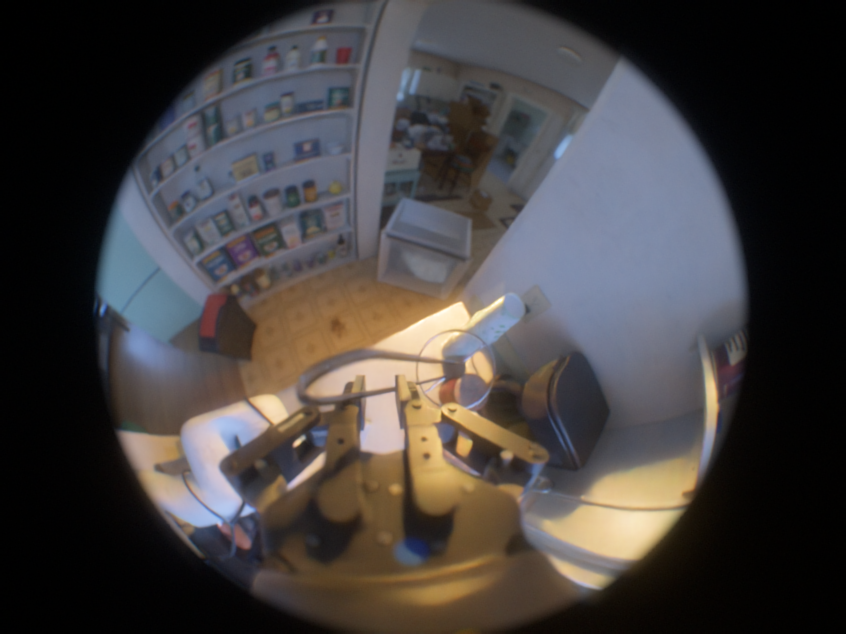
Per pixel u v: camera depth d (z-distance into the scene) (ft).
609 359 1.024
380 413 1.643
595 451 0.989
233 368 3.535
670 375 0.525
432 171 9.503
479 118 5.799
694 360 0.313
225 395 3.152
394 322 5.300
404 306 5.584
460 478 0.166
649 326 0.679
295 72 0.797
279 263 4.481
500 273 1.734
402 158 4.069
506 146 15.619
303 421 0.228
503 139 14.976
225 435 0.449
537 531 0.636
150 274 1.228
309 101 1.509
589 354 1.186
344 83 1.565
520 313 1.127
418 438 0.212
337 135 2.562
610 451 0.840
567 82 2.589
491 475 0.188
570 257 1.088
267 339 4.175
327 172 3.221
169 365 2.496
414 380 1.855
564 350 1.405
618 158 0.460
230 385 3.322
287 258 4.546
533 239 1.289
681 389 0.414
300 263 5.031
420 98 10.019
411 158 4.187
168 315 2.248
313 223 3.911
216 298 2.698
